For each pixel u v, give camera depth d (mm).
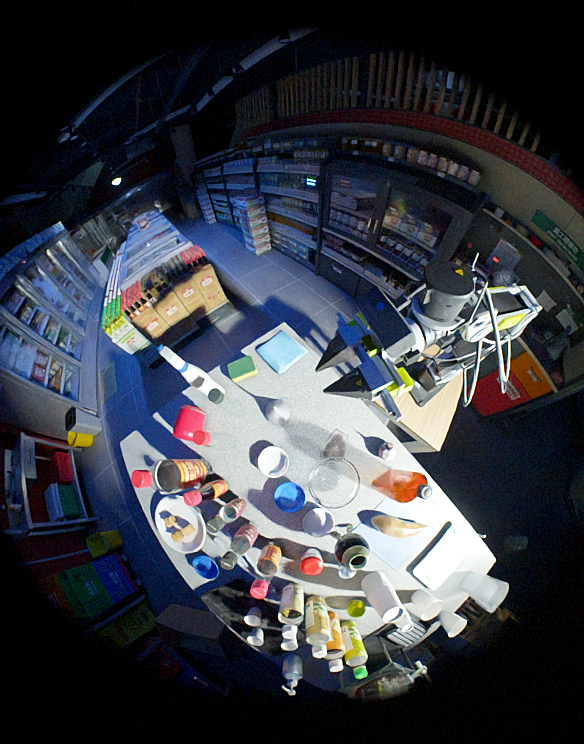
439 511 370
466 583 203
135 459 473
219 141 4287
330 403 557
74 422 976
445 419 515
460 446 1179
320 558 319
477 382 1116
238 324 1852
